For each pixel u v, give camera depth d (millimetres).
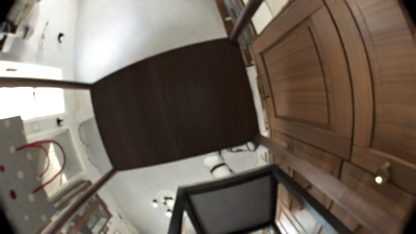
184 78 399
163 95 402
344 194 93
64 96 1555
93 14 1659
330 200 205
